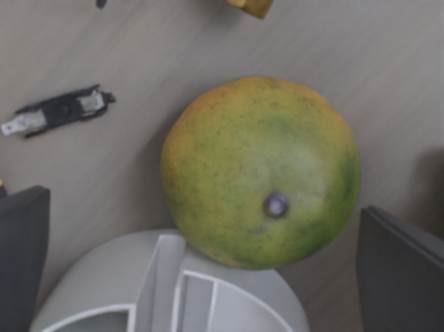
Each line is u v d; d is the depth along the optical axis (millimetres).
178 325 273
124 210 307
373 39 280
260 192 232
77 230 311
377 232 108
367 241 113
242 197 231
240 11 279
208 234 243
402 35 279
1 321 94
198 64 286
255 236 239
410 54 281
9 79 292
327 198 237
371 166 295
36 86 293
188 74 288
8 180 305
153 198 304
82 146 299
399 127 290
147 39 284
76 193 306
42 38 287
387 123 289
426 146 291
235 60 285
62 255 315
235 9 279
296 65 284
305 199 235
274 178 232
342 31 280
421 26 277
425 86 284
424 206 299
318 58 283
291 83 253
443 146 291
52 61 289
